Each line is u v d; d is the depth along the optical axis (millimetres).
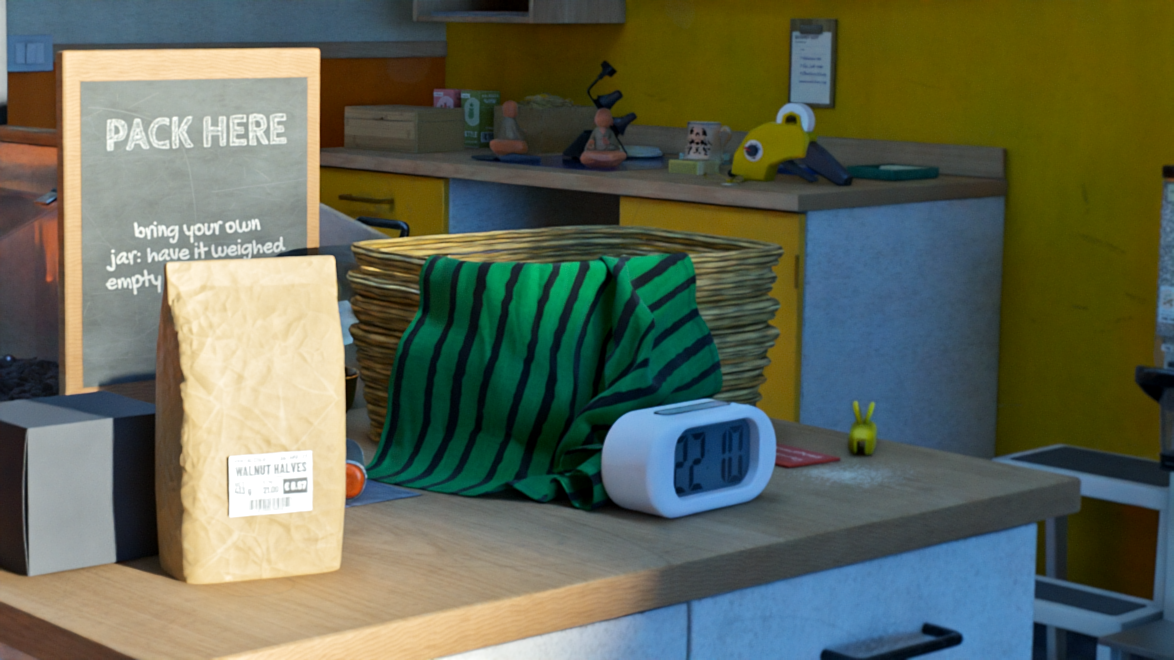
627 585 1529
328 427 1511
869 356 4188
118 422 1537
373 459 1875
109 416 1540
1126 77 4175
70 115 1893
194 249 1983
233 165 2000
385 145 5106
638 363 1795
